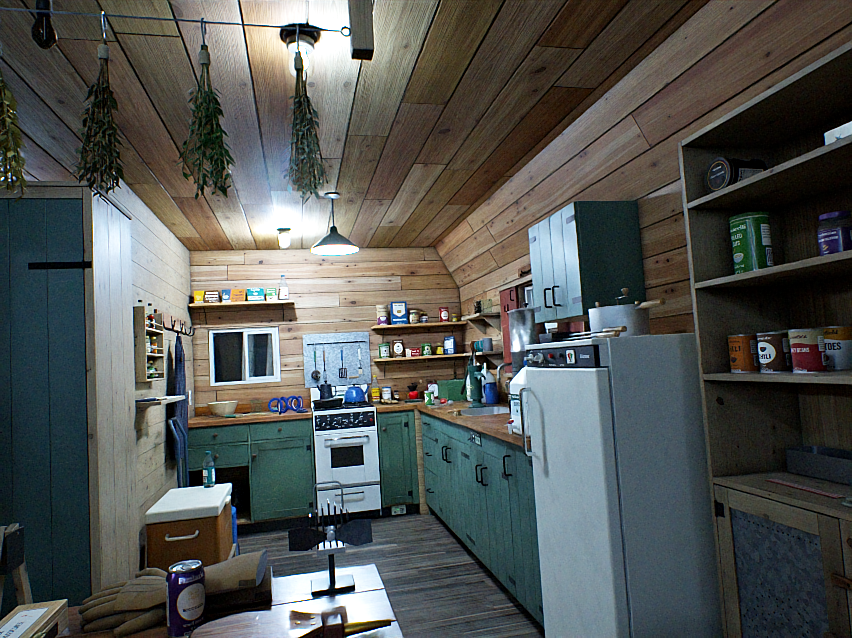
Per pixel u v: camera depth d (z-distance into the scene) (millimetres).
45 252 2272
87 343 2280
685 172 1771
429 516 4587
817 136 1692
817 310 1719
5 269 2236
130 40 1826
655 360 1843
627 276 2569
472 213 4300
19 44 1811
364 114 2479
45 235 2277
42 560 2187
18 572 1285
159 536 2831
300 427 4495
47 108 2245
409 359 5360
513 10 1798
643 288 2582
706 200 1679
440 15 1797
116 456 2480
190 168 2996
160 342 3546
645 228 2564
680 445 1839
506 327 4261
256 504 4378
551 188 3181
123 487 2556
